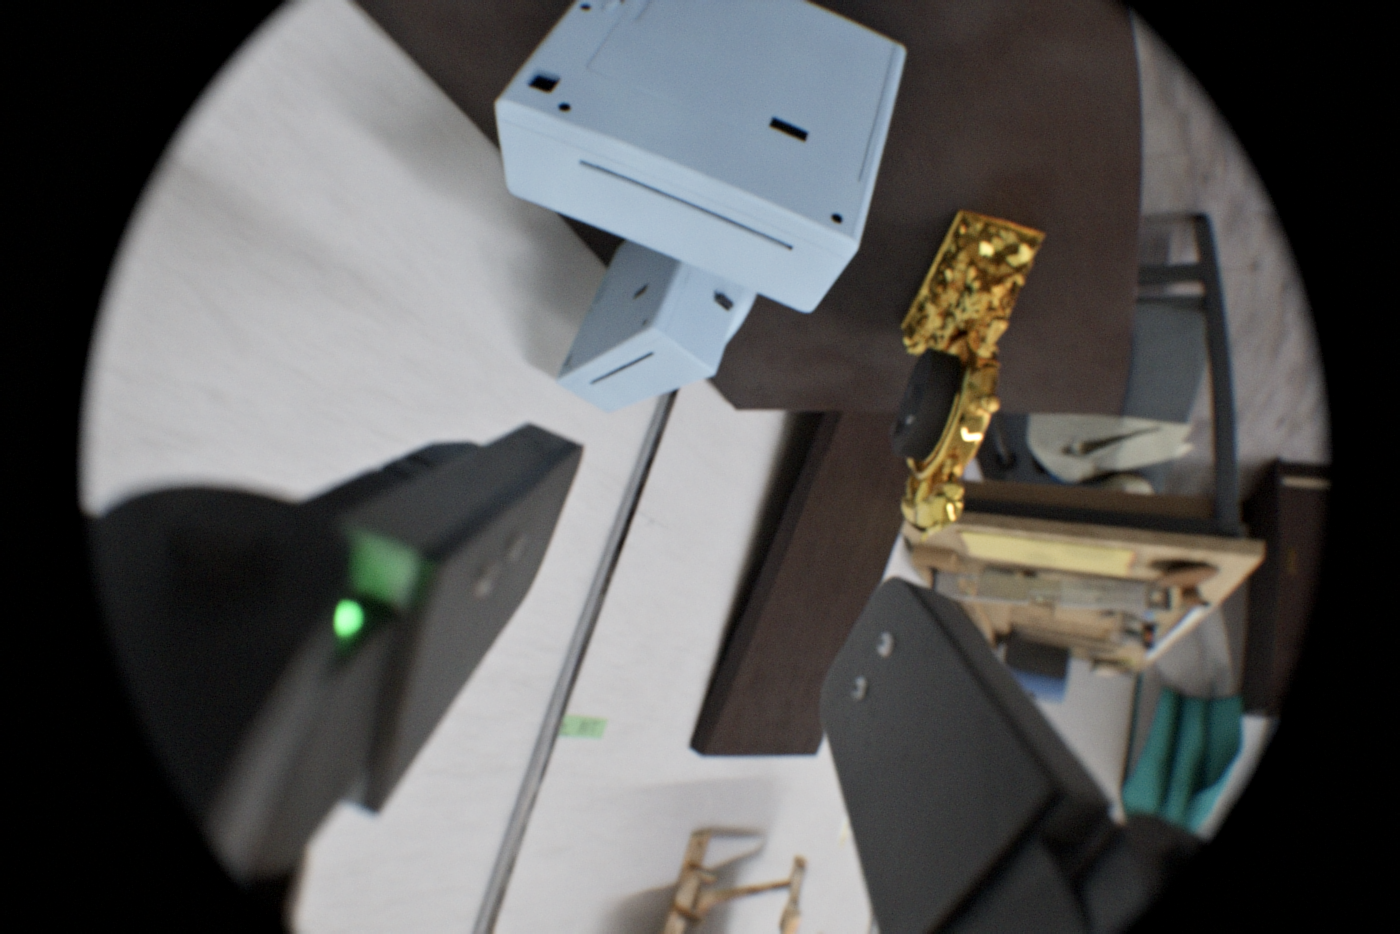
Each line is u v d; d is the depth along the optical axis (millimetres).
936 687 50
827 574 716
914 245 311
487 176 349
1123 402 1280
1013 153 238
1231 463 794
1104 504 907
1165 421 1285
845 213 176
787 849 825
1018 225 273
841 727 64
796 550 636
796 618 671
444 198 327
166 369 220
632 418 479
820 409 529
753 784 712
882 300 363
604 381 334
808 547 658
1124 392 1244
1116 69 184
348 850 296
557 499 60
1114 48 177
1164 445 1366
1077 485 1760
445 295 334
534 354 393
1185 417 1240
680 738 570
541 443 56
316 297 274
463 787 363
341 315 285
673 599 544
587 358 322
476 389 357
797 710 732
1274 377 1275
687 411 542
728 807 663
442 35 266
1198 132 821
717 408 584
